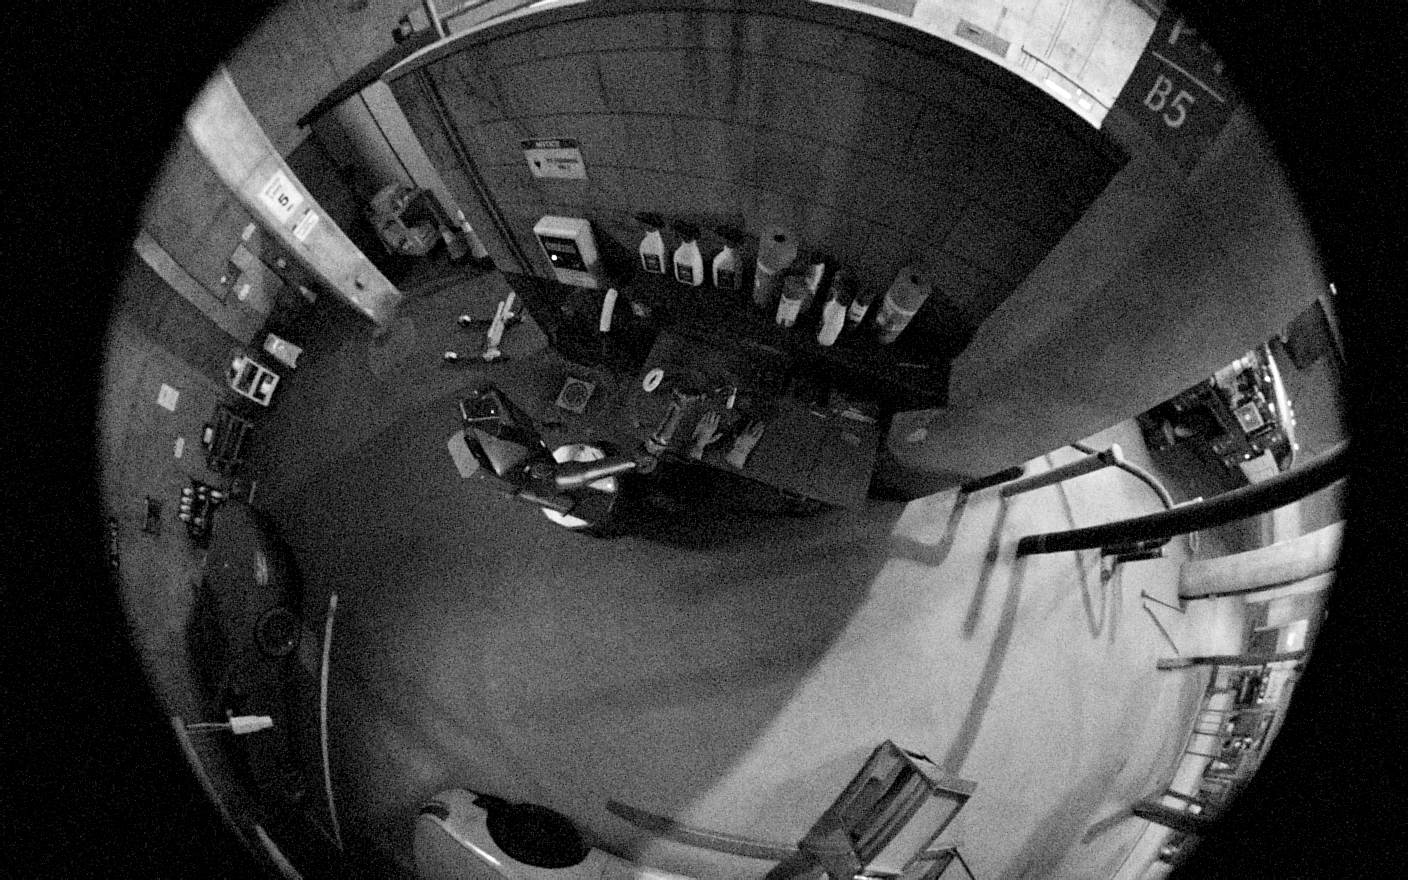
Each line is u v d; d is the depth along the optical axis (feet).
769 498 8.166
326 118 4.584
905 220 2.757
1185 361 1.477
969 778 5.769
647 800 5.900
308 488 7.829
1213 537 7.212
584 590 7.478
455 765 5.722
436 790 5.293
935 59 1.332
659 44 1.792
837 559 7.759
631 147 2.884
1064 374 2.577
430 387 8.948
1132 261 1.292
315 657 6.043
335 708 5.571
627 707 6.687
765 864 5.212
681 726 6.582
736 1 1.341
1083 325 2.011
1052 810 4.702
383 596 7.060
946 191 2.297
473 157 3.186
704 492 8.192
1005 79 1.183
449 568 7.458
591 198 3.677
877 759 5.945
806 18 1.366
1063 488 8.220
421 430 8.541
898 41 1.309
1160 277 1.196
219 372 6.144
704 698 6.806
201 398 5.167
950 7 8.388
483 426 3.943
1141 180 0.981
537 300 6.487
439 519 7.820
